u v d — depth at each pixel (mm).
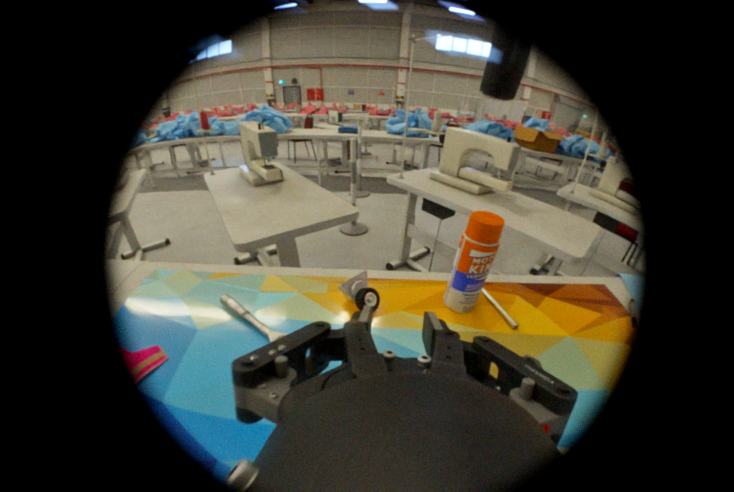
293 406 68
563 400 73
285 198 1174
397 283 672
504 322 567
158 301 561
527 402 83
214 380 412
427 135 3352
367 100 14010
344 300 608
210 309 556
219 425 348
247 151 1364
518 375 93
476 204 1225
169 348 454
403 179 1528
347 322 136
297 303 592
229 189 1271
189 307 555
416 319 567
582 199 1500
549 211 1224
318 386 78
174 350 452
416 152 4369
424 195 1369
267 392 81
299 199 1168
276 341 106
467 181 1397
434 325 144
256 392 80
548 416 74
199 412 360
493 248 477
